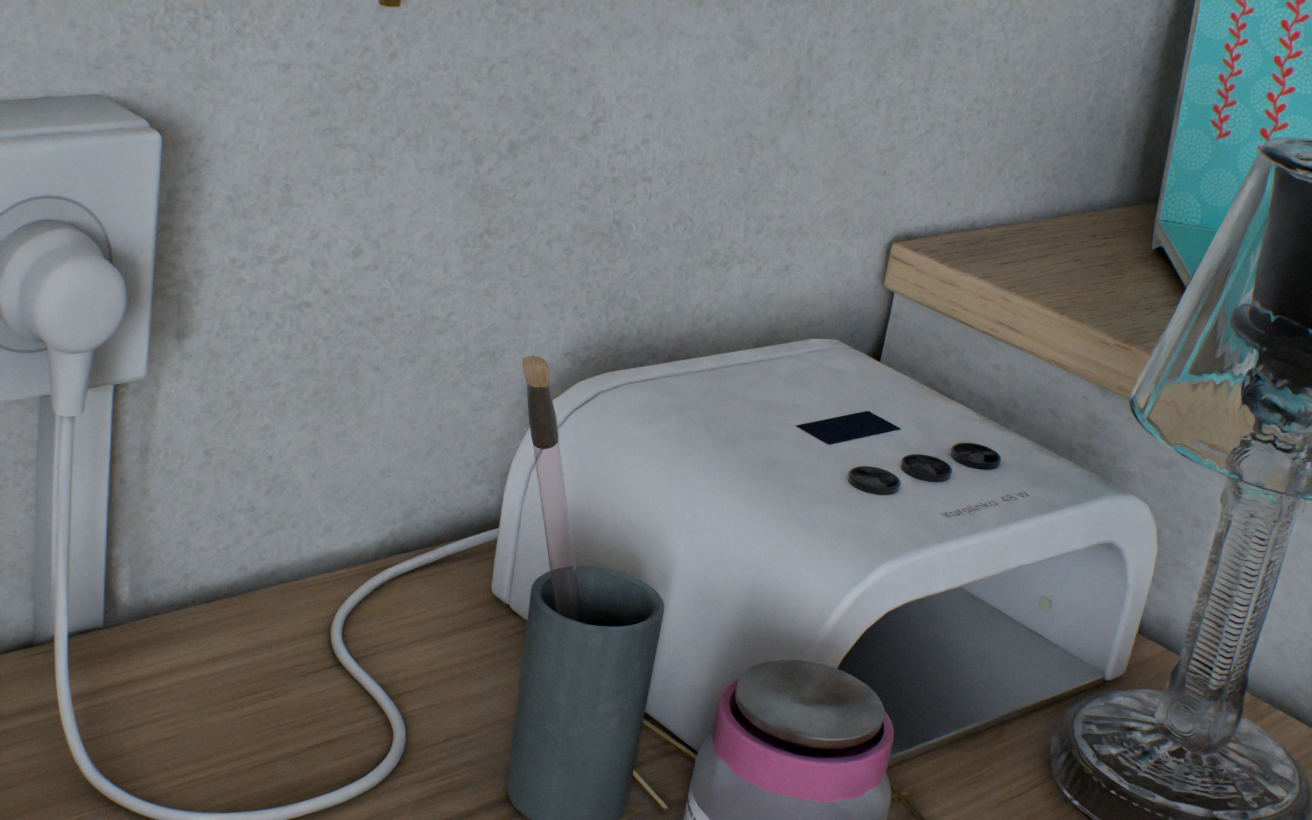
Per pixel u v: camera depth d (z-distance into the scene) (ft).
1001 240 3.154
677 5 2.629
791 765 1.742
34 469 2.199
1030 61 3.247
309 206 2.331
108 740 2.043
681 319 2.879
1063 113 3.374
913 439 2.403
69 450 1.941
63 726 1.982
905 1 2.960
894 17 2.956
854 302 3.158
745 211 2.887
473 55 2.418
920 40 3.021
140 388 2.260
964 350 3.001
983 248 3.094
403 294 2.487
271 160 2.267
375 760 2.092
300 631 2.319
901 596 2.111
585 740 1.973
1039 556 2.268
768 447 2.309
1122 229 3.344
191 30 2.126
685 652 2.190
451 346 2.580
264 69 2.213
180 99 2.150
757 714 1.767
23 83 2.009
